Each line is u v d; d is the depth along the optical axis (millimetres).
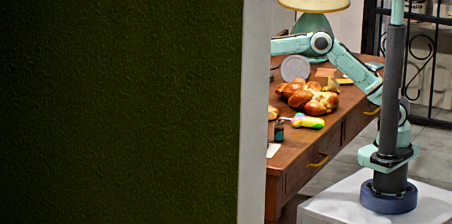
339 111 4129
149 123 2788
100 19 2750
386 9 5624
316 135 3934
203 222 2817
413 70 5961
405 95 5725
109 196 2897
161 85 2743
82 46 2792
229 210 2779
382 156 3677
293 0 4424
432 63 5617
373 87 3719
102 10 2740
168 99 2747
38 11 2808
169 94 2742
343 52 3710
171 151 2789
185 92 2724
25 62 2868
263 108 2794
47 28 2813
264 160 2856
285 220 4778
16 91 2905
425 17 5553
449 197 3921
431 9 5827
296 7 4421
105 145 2855
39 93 2880
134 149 2826
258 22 2681
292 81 4221
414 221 3758
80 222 2955
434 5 5643
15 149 2961
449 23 5515
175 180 2810
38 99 2887
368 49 5720
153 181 2834
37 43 2837
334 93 4123
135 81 2766
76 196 2935
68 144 2895
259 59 2723
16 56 2872
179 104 2740
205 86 2700
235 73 2660
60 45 2814
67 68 2827
